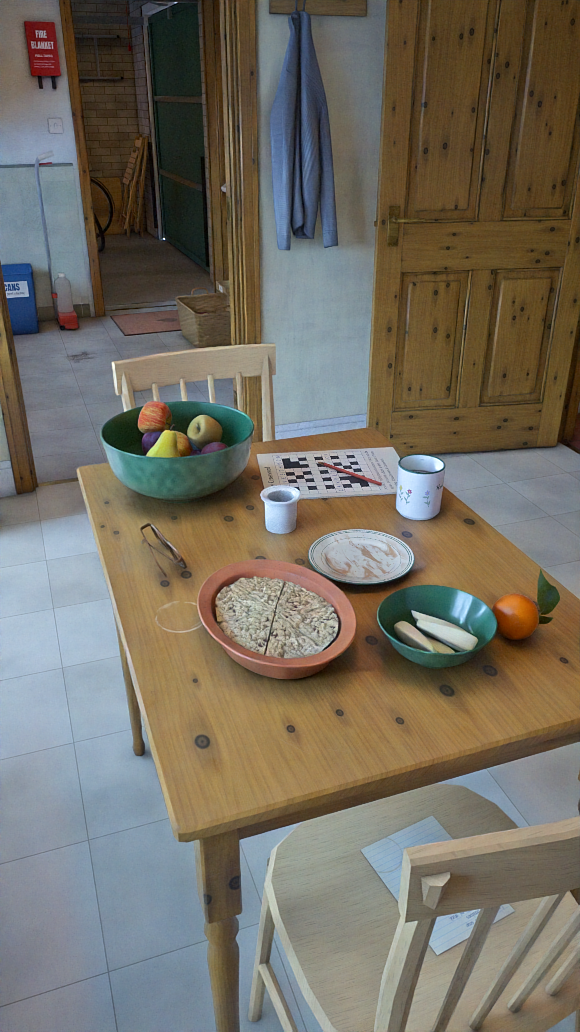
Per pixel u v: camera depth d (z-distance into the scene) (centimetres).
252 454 164.2
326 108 277.4
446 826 117.7
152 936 149.5
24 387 430.9
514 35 275.7
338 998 95.1
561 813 175.1
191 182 708.3
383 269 306.2
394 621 107.3
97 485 151.2
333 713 95.4
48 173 518.1
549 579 121.8
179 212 784.4
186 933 150.1
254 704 96.8
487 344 328.5
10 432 302.8
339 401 347.0
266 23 271.6
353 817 118.9
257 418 335.6
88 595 251.6
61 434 371.1
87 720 201.3
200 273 705.0
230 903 92.4
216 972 98.6
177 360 179.1
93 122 857.8
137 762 188.6
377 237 300.4
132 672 102.6
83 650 226.6
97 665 220.7
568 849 62.8
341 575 120.5
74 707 205.5
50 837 169.5
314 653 99.3
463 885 62.2
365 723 93.9
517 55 278.8
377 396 330.5
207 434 148.4
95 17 760.2
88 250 546.0
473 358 329.7
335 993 95.6
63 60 493.5
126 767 187.2
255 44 271.6
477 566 125.1
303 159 280.4
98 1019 136.1
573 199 306.0
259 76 278.3
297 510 142.1
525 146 294.0
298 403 340.7
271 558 127.4
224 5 275.7
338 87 288.7
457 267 310.6
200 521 138.4
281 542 131.9
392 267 306.4
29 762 188.6
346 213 310.6
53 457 347.5
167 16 684.2
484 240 307.4
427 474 133.8
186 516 140.1
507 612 105.6
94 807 176.7
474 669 102.7
